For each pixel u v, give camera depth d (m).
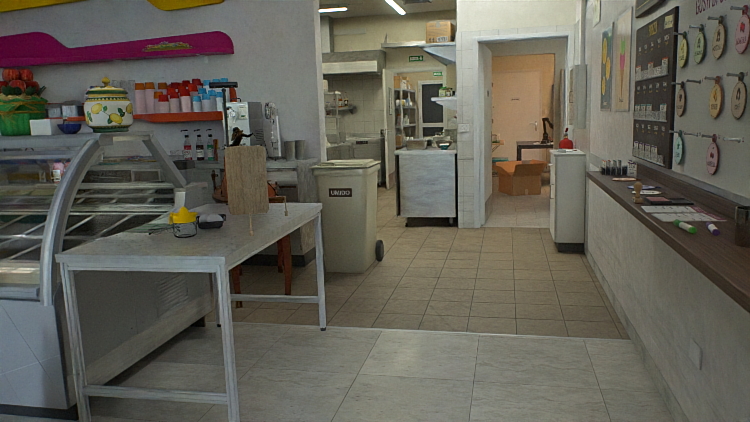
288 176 5.104
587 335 3.474
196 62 5.708
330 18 10.914
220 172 5.249
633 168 2.959
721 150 1.907
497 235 6.314
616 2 3.847
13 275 2.762
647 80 2.906
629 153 3.443
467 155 6.635
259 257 5.365
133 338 3.066
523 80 12.100
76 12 5.894
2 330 2.610
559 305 4.017
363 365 3.167
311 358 3.282
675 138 2.426
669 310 2.600
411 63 10.950
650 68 2.825
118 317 2.952
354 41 11.109
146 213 3.591
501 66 12.148
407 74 14.758
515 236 6.234
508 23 6.330
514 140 12.330
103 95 2.984
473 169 6.646
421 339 3.501
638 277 3.210
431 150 6.760
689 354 2.287
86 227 3.537
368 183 4.924
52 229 2.550
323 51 10.906
